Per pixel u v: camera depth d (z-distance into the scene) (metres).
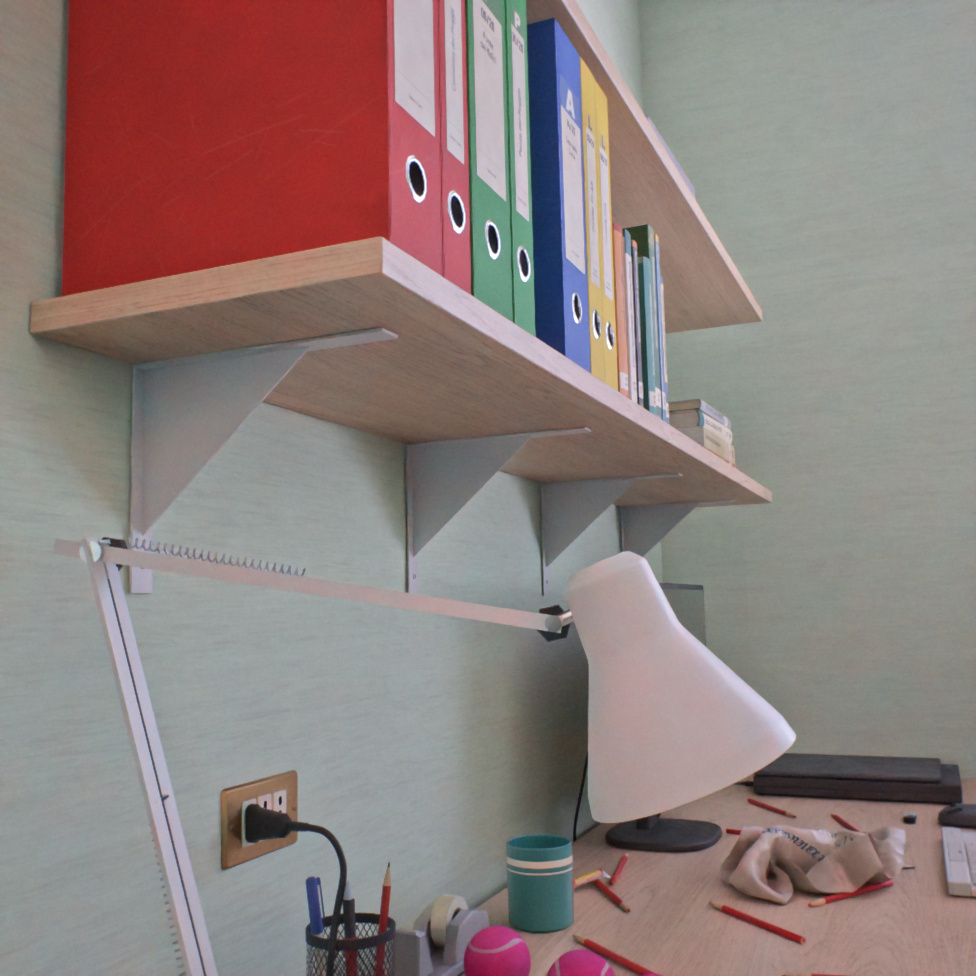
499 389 0.991
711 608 2.450
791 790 2.018
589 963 0.929
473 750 1.434
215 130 0.735
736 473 1.799
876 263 2.373
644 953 1.134
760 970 1.073
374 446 1.233
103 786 0.801
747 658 2.406
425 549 1.339
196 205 0.735
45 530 0.765
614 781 0.654
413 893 1.248
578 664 1.876
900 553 2.293
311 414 1.095
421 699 1.301
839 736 2.309
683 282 1.953
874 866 1.306
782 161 2.483
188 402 0.846
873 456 2.336
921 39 2.380
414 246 0.700
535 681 1.671
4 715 0.721
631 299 1.314
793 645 2.367
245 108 0.725
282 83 0.714
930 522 2.275
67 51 0.818
